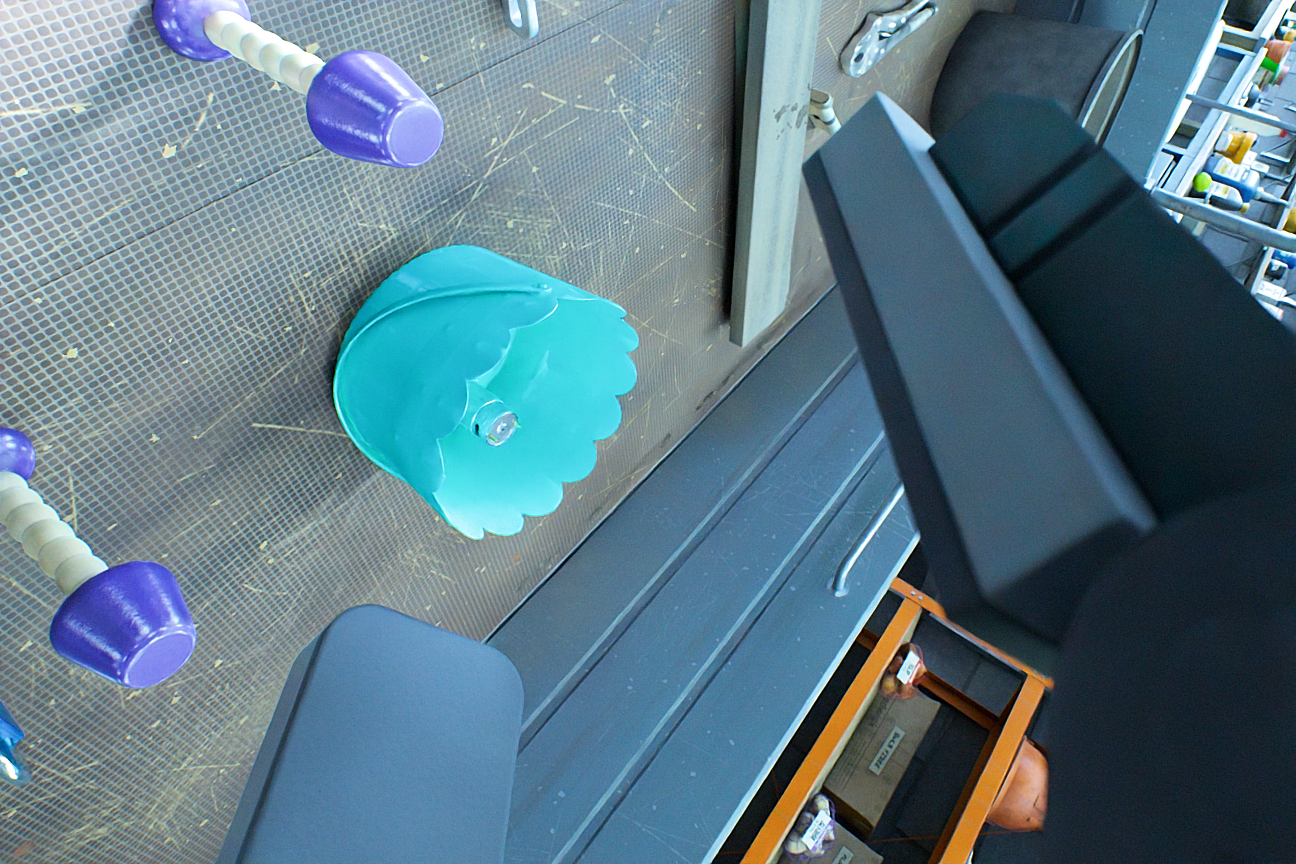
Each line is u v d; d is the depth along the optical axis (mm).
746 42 780
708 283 963
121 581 344
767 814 2165
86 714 520
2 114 354
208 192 441
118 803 573
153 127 405
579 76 635
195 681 583
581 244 730
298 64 356
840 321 1268
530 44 581
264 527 573
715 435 1105
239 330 492
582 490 930
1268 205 4176
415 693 79
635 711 849
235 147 442
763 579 957
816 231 1165
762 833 1770
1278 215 3886
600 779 803
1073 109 1185
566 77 624
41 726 498
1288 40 4320
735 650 897
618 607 929
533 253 682
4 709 448
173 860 644
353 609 80
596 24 626
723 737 833
